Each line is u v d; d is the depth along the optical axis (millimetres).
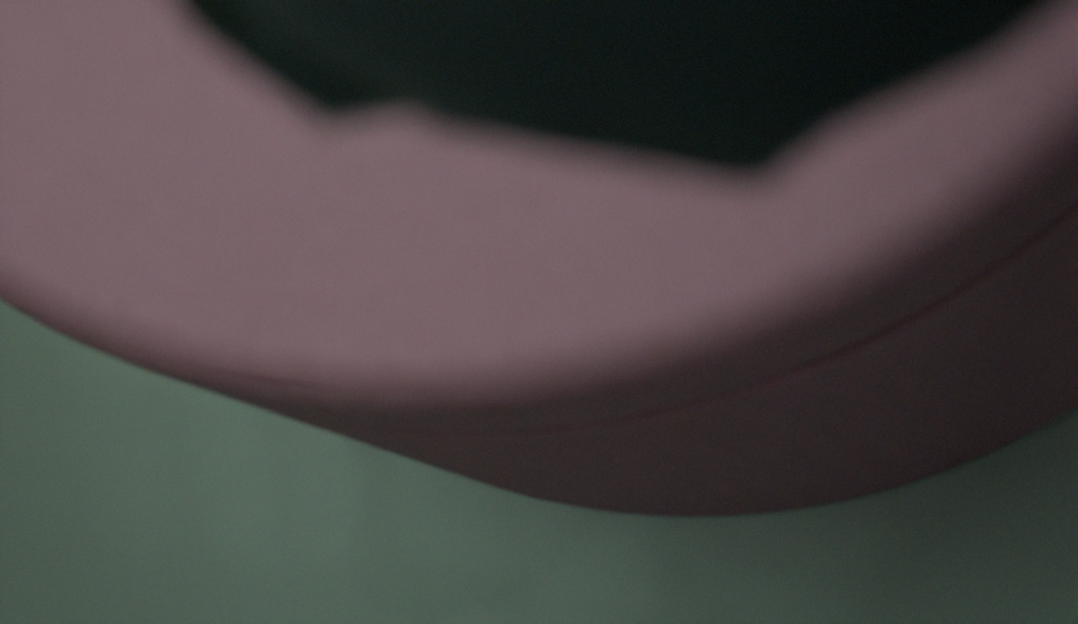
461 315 140
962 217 132
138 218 147
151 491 207
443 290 140
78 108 150
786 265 134
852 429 162
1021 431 181
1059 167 132
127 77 149
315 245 143
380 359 141
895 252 133
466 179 141
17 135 151
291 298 143
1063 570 181
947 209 132
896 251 133
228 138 146
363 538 200
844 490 182
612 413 144
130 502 207
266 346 143
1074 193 138
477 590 196
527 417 143
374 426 150
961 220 132
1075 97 131
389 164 143
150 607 205
